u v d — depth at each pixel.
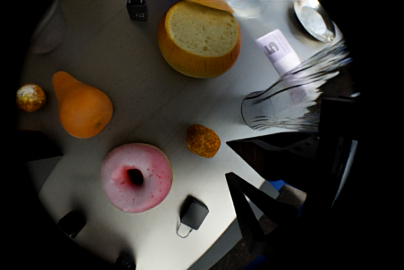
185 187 0.221
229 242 0.697
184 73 0.229
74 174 0.206
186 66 0.200
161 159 0.190
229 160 0.233
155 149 0.199
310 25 0.289
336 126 0.057
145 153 0.185
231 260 0.971
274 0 0.293
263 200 0.129
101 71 0.232
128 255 0.196
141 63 0.241
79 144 0.213
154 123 0.230
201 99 0.243
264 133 0.246
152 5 0.259
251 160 0.102
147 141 0.225
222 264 0.960
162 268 0.198
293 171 0.076
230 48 0.199
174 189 0.219
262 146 0.089
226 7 0.199
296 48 0.279
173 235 0.208
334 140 0.058
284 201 1.078
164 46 0.200
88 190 0.205
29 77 0.217
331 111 0.058
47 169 0.186
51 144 0.204
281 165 0.081
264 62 0.265
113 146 0.218
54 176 0.202
